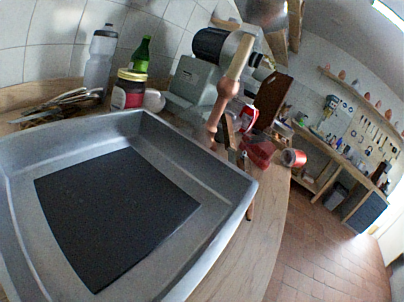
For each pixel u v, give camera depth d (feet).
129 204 0.576
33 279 0.165
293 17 3.291
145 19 1.381
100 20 1.004
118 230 0.465
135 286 0.343
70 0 0.615
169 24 1.680
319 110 7.090
